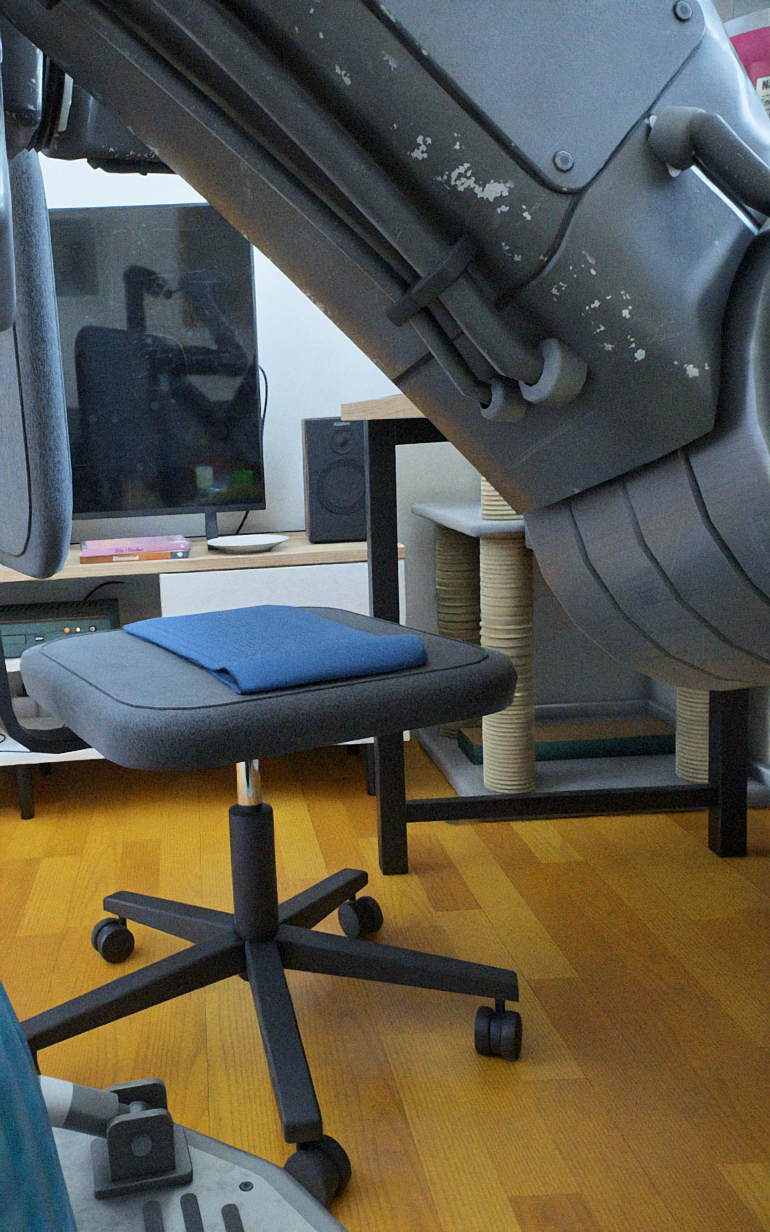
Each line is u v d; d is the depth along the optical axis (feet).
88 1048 4.214
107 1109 2.223
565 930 4.954
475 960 4.718
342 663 3.421
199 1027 4.309
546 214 0.623
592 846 5.861
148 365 6.695
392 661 3.484
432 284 0.642
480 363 0.713
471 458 0.797
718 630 0.740
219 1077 3.986
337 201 0.681
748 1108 3.736
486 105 0.616
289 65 0.623
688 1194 3.359
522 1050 4.071
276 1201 2.165
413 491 7.626
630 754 6.933
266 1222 2.114
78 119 2.064
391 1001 4.426
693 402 0.639
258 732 3.208
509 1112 3.734
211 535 6.689
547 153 0.624
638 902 5.204
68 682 3.694
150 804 6.817
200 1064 4.070
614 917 5.063
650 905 5.170
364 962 4.081
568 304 0.633
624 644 0.813
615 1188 3.385
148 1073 4.035
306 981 4.605
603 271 0.628
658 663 0.812
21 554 3.176
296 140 0.628
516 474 0.776
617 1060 4.000
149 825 6.461
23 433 2.951
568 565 0.799
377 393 7.495
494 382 0.711
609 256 0.631
